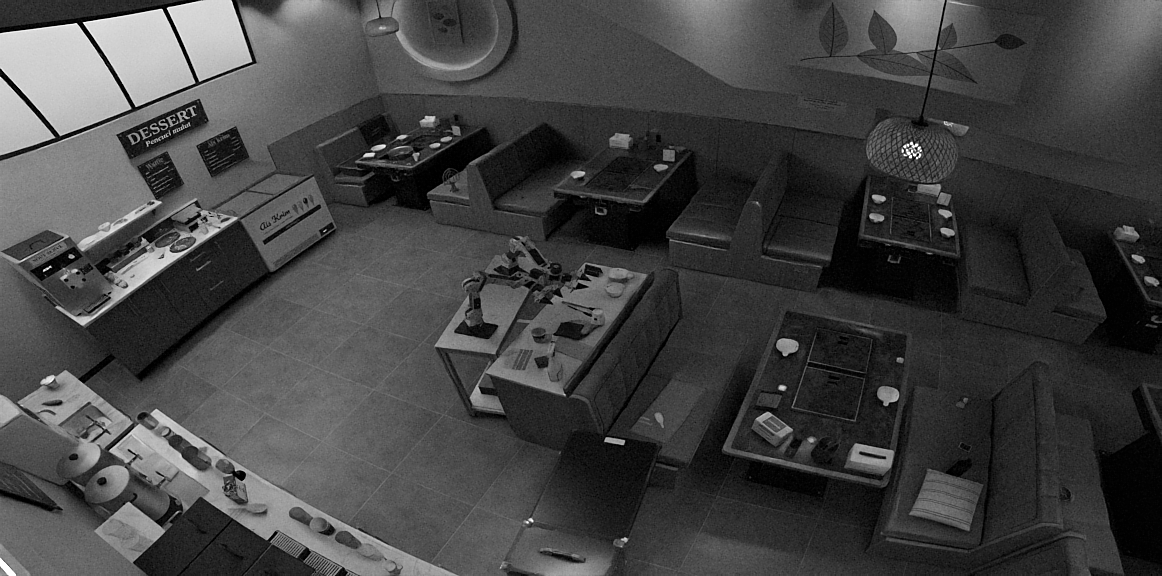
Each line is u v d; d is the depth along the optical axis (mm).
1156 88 2177
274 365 4033
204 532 1484
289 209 4974
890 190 4531
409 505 3028
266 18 4376
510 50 5198
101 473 1775
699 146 5201
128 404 3640
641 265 4909
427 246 5321
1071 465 2438
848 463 2320
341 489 3109
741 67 3227
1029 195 4149
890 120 1598
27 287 3259
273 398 3744
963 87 2676
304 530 2042
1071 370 3520
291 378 3915
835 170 4813
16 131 2964
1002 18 2263
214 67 4197
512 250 3274
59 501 1672
